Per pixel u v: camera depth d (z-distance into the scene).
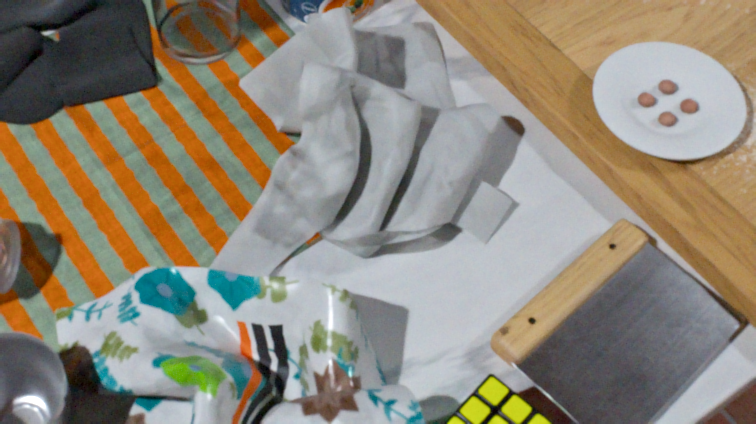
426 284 0.780
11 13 0.898
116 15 0.921
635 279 0.774
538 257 0.795
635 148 0.826
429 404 0.726
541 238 0.805
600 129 0.836
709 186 0.808
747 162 0.821
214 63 0.897
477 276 0.785
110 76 0.870
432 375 0.738
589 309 0.759
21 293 0.767
